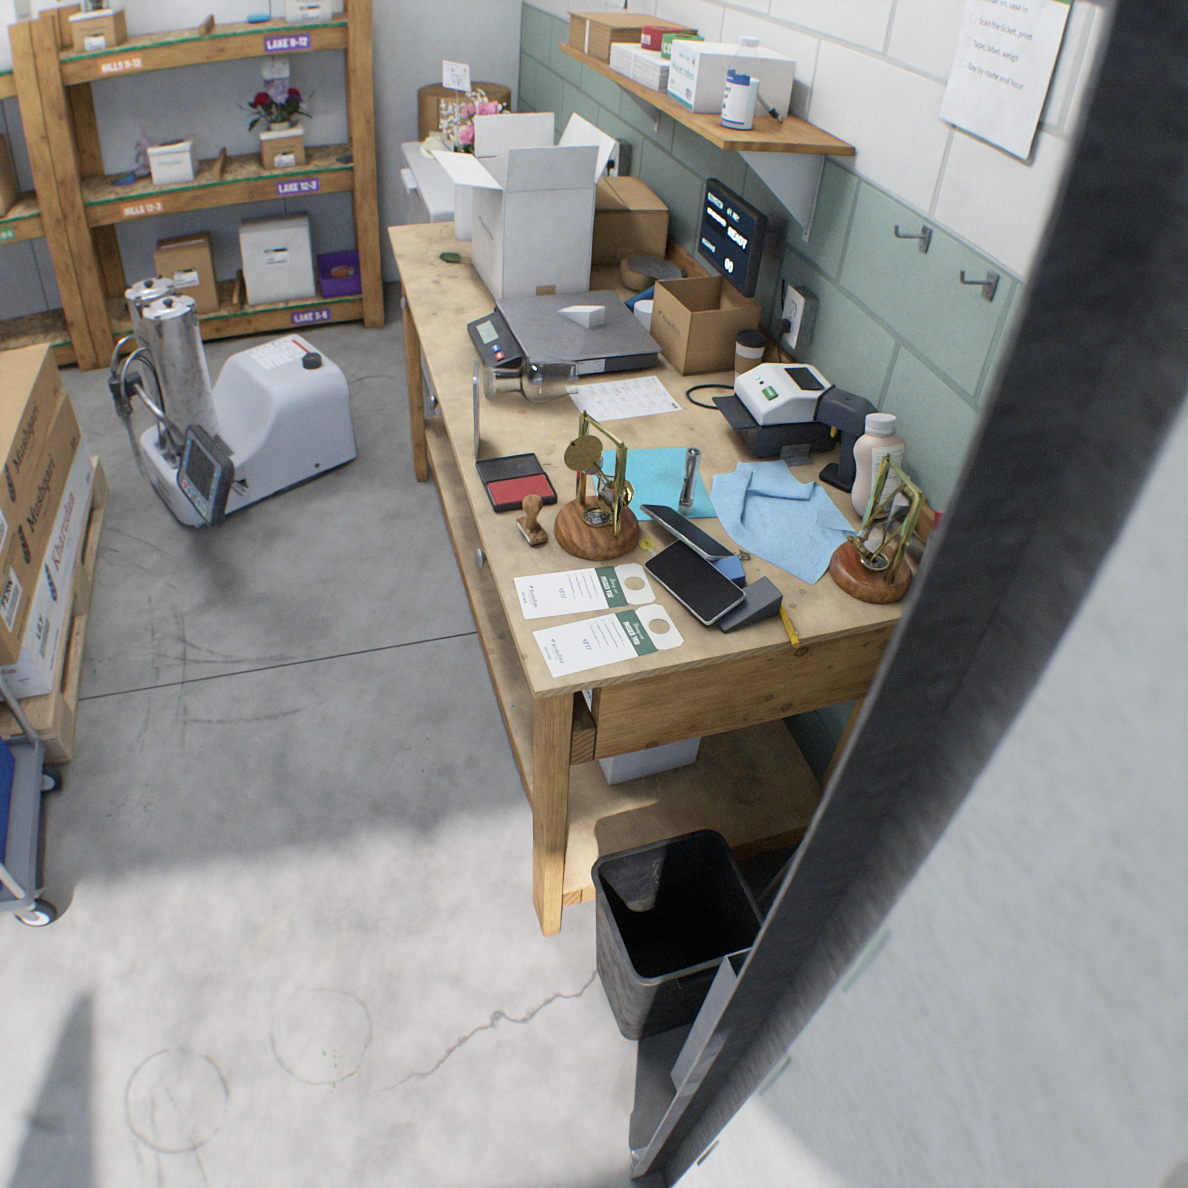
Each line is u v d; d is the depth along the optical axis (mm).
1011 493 361
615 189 2275
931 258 1336
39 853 1749
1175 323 286
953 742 472
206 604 2398
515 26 3420
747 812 1817
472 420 1636
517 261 1937
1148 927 258
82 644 2211
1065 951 300
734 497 1498
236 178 3101
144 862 1782
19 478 1902
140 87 3038
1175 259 279
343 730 2125
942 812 490
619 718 1316
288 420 2648
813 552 1425
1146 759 255
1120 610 260
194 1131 1368
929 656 429
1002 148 1120
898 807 537
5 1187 1194
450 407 1665
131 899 1709
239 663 2249
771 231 1772
